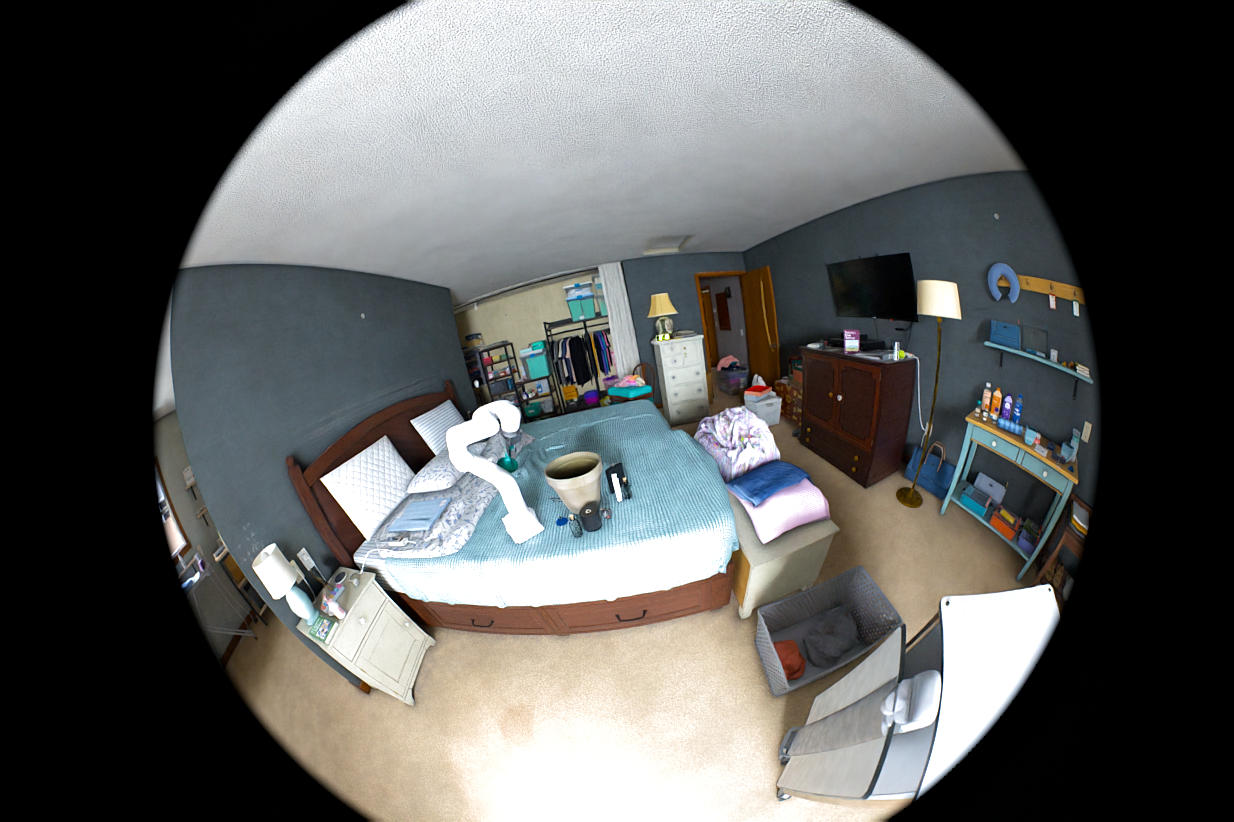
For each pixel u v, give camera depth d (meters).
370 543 0.981
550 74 0.360
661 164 1.174
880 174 0.742
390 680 0.531
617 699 0.754
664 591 1.000
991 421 0.584
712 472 1.228
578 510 1.094
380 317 1.491
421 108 0.282
